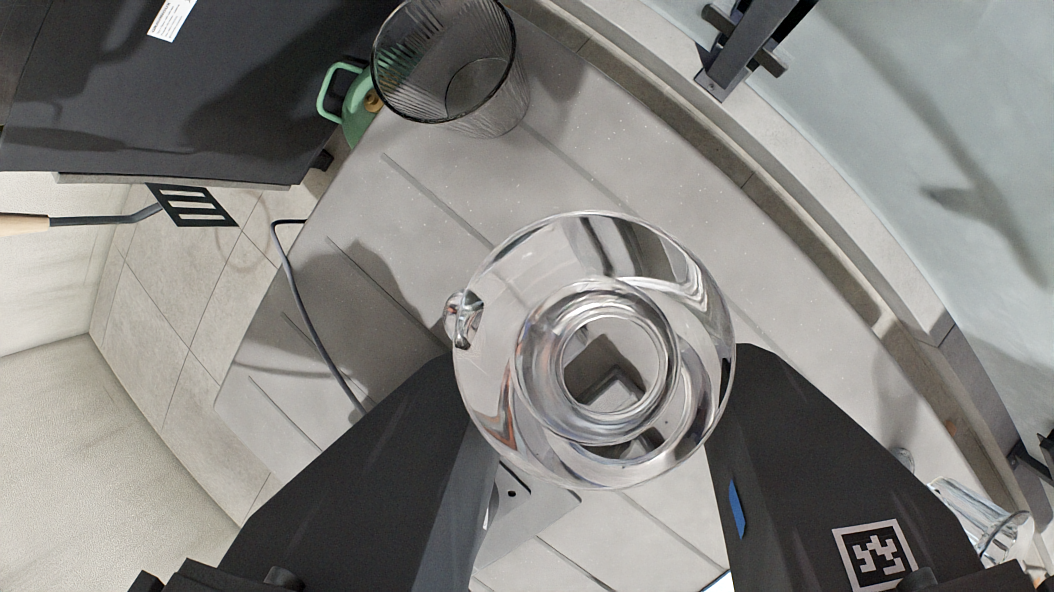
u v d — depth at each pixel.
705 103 0.737
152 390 1.133
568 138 0.310
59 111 0.290
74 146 0.336
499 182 0.322
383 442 0.084
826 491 0.063
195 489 1.136
